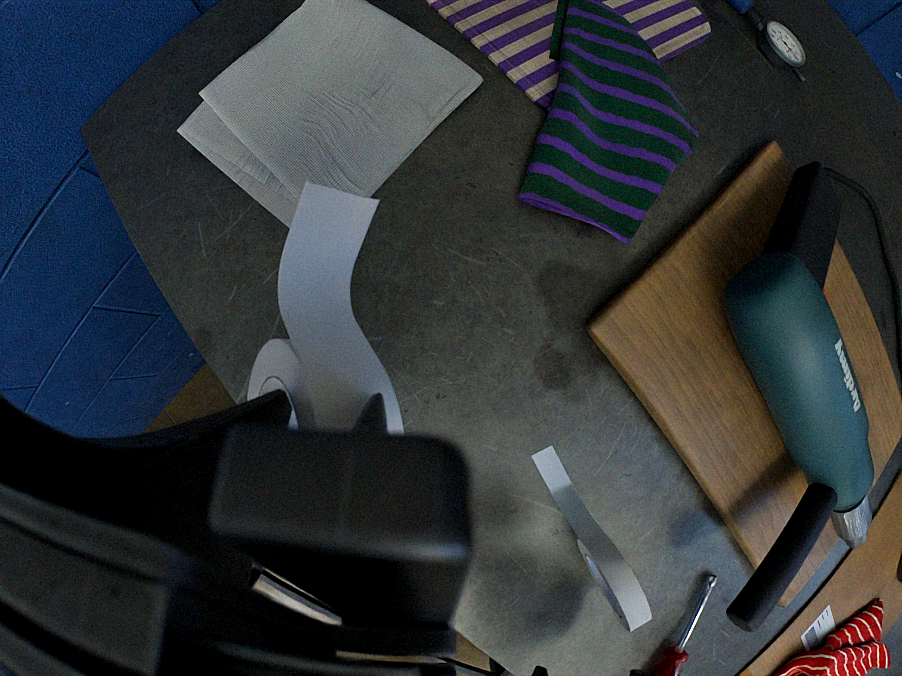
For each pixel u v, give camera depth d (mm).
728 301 226
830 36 263
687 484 277
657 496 275
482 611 266
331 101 263
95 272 446
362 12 245
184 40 262
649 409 264
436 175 272
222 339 260
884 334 297
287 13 268
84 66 218
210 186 262
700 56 290
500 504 269
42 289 367
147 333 696
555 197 259
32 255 317
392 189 270
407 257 269
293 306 165
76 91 231
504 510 269
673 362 259
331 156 260
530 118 277
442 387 268
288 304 164
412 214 270
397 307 268
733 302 220
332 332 167
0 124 178
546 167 259
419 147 271
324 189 156
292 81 261
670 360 259
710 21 293
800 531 209
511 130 276
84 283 439
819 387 193
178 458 76
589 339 275
